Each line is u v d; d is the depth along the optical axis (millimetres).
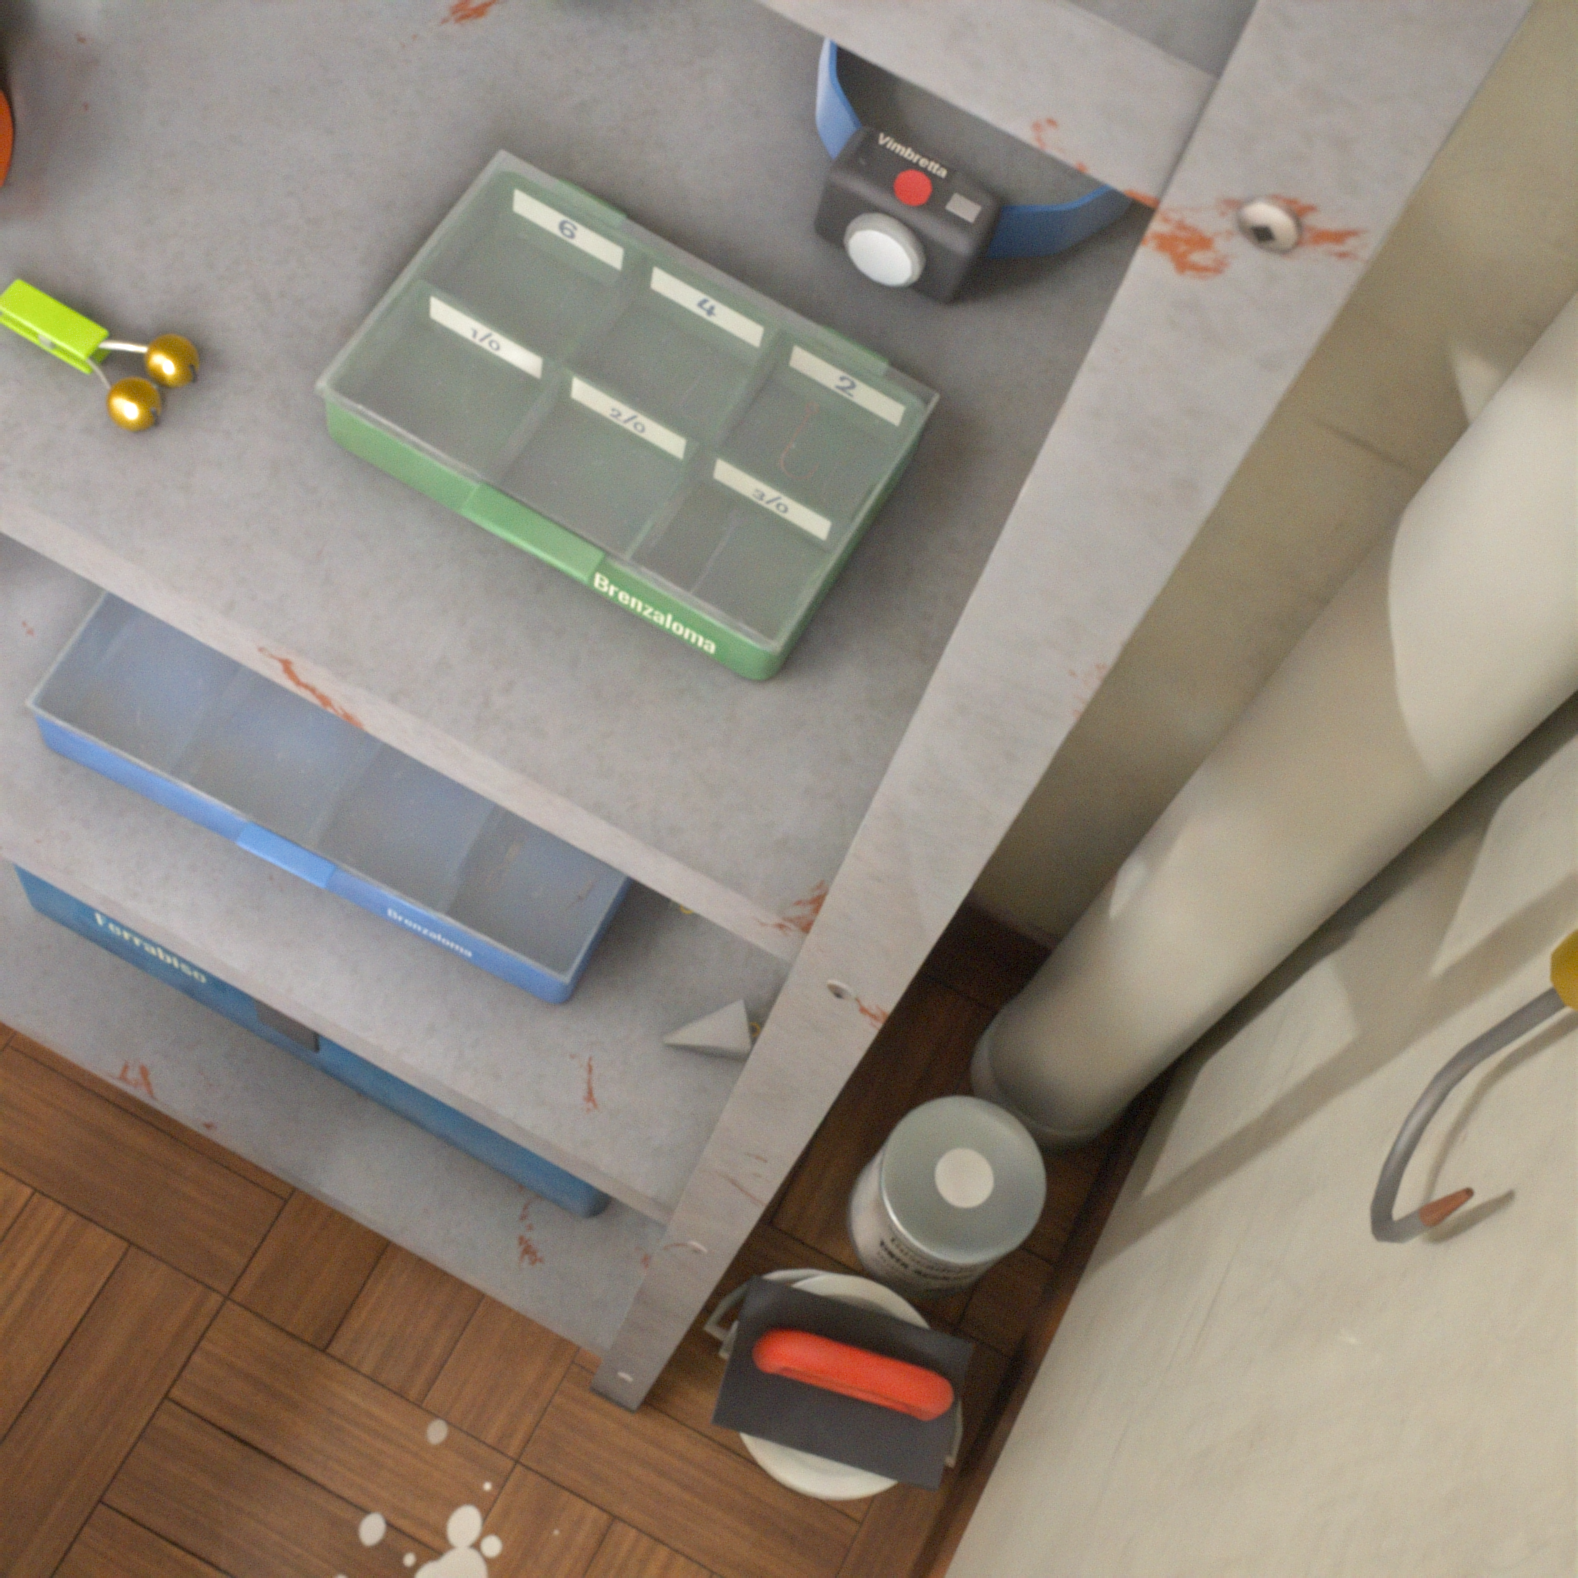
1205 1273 1113
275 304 718
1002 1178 1411
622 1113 1014
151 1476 1386
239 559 682
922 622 709
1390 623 907
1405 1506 690
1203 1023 1295
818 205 745
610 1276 1353
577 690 683
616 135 763
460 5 774
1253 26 312
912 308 754
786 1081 770
